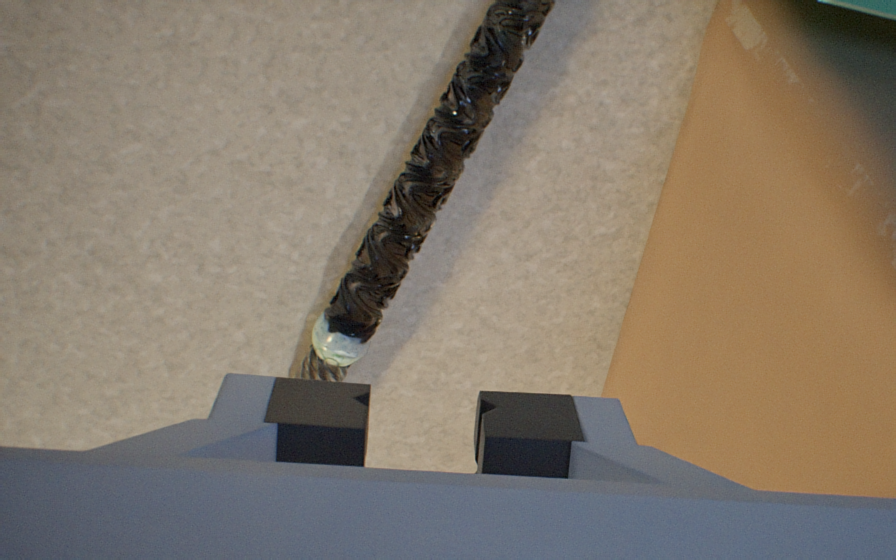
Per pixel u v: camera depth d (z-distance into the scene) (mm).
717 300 289
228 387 151
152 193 294
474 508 103
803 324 255
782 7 281
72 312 306
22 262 297
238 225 303
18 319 305
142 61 278
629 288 333
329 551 95
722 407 285
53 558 91
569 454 146
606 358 344
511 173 309
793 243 259
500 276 324
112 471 103
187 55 279
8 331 306
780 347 263
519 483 109
